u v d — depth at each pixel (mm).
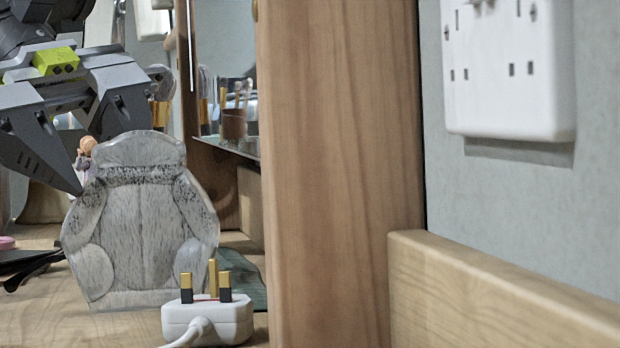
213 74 1113
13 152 894
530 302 441
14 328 875
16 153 894
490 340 492
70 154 4119
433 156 657
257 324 847
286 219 665
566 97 451
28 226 1664
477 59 535
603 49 424
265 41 660
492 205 558
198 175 1474
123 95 960
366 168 669
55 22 1056
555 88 451
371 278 672
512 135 495
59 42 946
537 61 460
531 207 506
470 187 591
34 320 905
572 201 460
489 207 563
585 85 441
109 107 954
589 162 441
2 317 925
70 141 4117
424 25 661
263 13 659
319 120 664
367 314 672
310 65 663
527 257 514
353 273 670
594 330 383
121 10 1299
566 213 467
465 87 555
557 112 451
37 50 929
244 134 877
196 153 1472
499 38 503
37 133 898
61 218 1693
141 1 3117
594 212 439
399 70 669
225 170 1478
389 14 667
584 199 448
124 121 950
